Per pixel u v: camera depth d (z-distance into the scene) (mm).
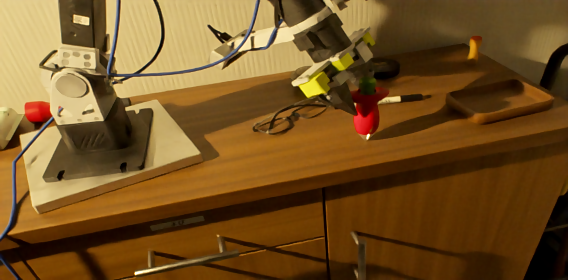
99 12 553
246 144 686
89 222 575
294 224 681
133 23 785
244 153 666
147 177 628
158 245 646
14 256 600
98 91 598
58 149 669
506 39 977
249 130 720
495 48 986
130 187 619
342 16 861
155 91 876
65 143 682
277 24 570
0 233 561
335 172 614
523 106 677
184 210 598
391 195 687
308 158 643
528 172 724
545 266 1425
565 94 1122
